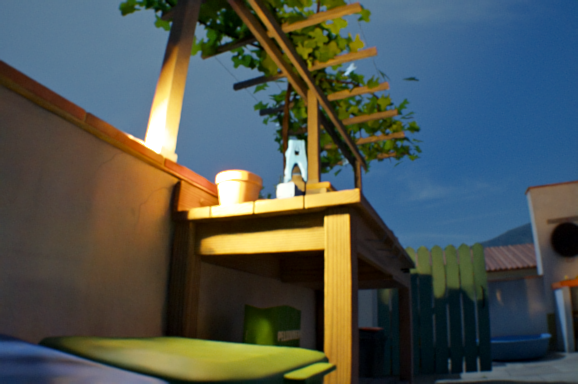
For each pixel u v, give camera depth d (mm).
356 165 3762
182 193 1029
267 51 2192
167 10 1991
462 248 3026
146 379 277
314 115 2620
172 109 1178
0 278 560
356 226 841
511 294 4251
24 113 643
